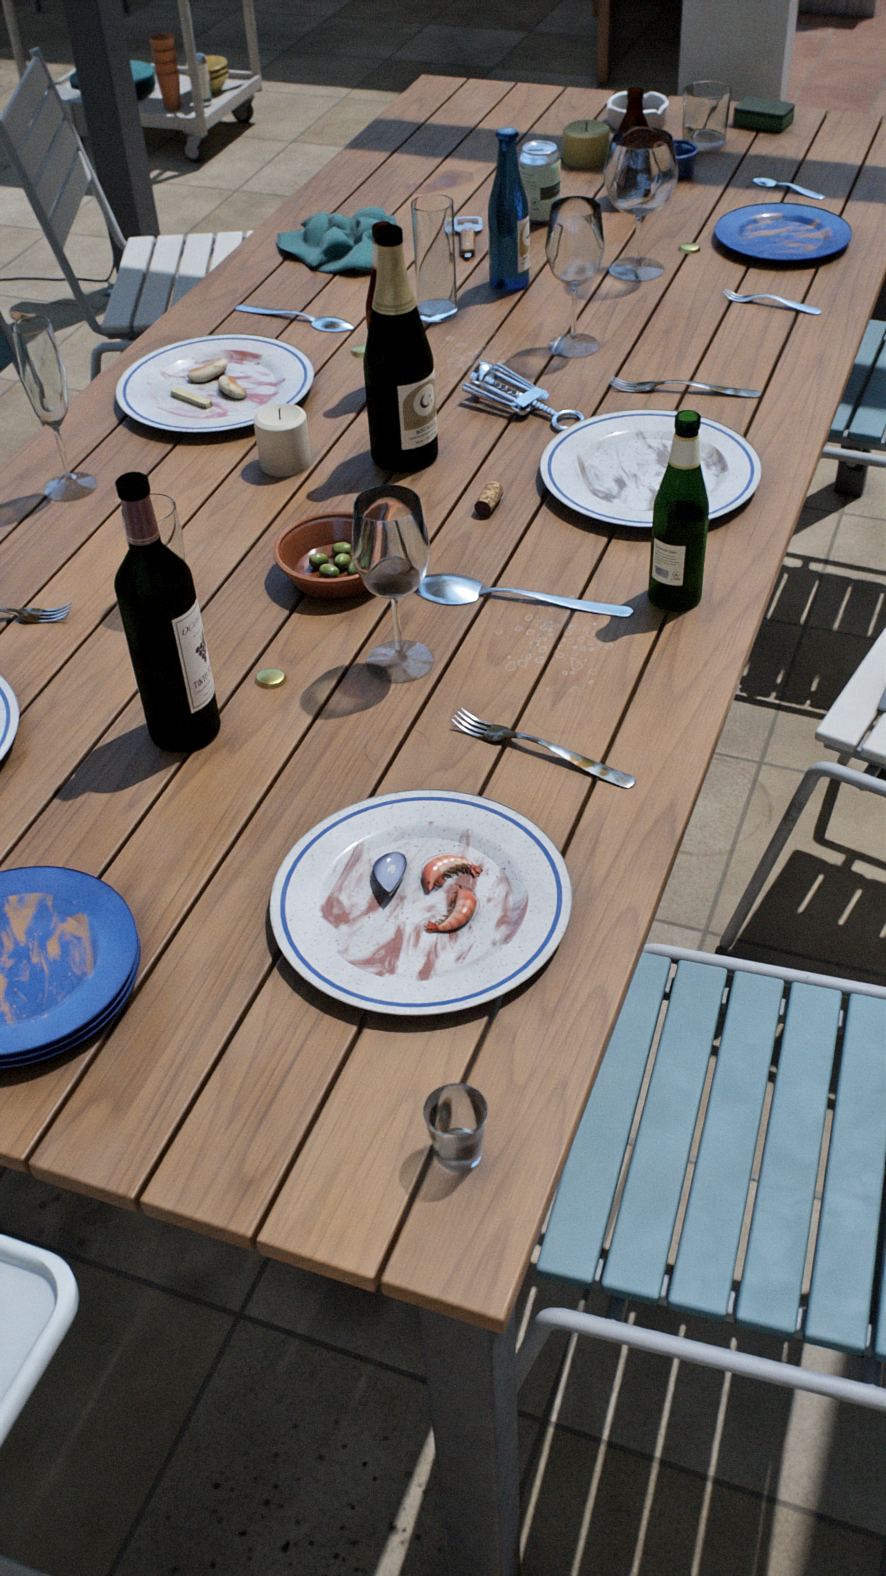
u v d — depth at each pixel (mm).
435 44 5355
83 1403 1795
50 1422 1780
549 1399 1775
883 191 2442
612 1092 1552
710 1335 1824
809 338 2089
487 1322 1070
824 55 5105
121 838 1429
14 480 1906
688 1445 1728
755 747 2587
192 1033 1257
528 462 1884
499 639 1626
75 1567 1658
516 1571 1581
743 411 1952
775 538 1741
